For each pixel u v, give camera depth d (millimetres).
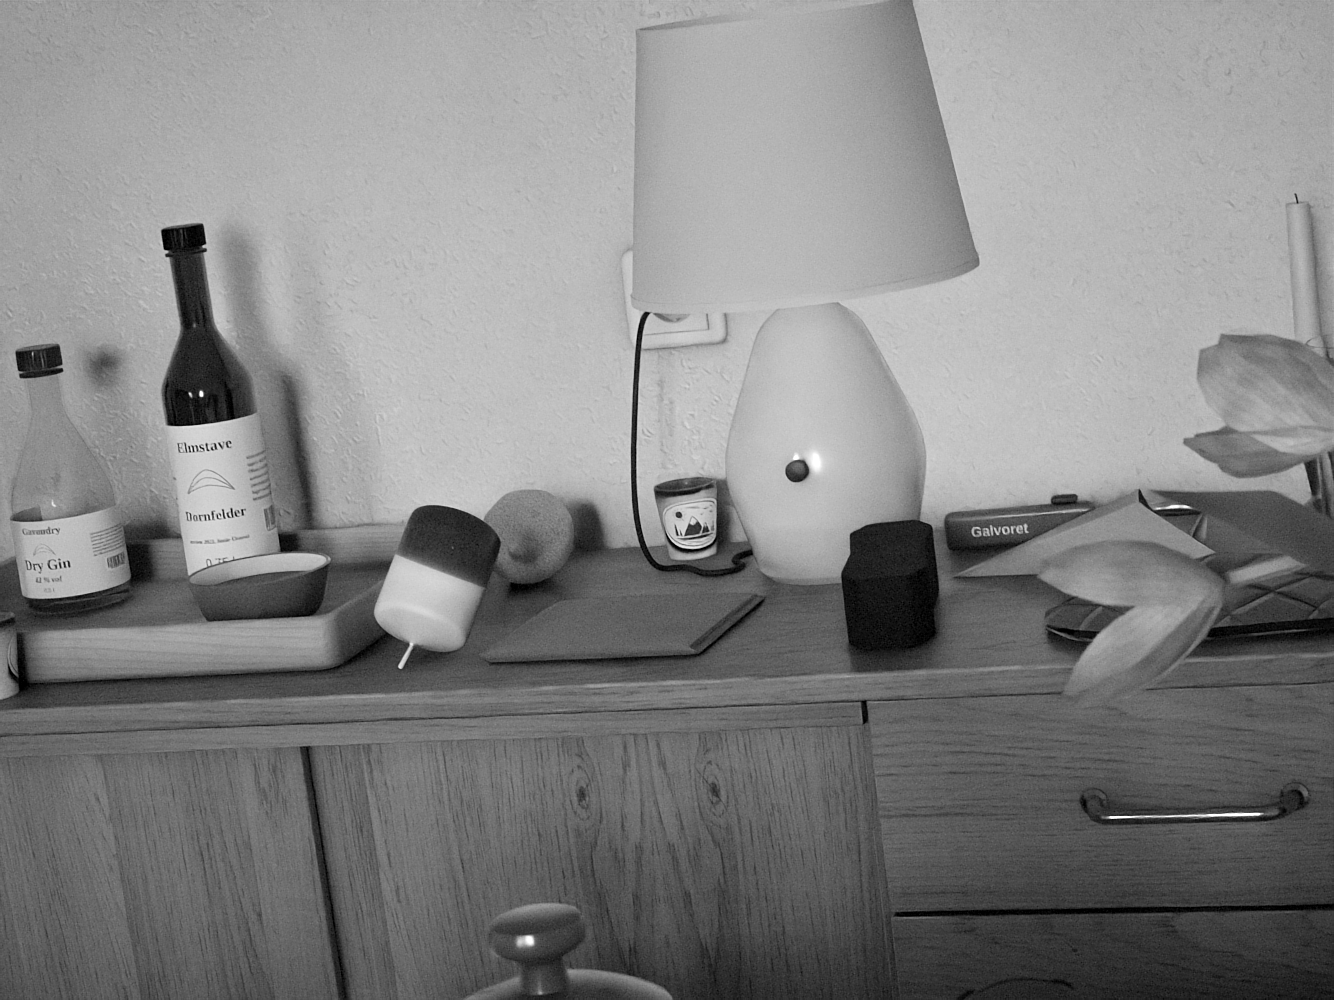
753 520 2220
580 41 2378
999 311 2327
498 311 2450
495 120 2414
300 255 2490
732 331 2395
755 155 2097
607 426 2444
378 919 2145
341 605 2162
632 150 2386
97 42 2502
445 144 2431
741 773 2037
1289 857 1898
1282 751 1884
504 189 2425
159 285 2535
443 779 2105
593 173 2399
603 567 2372
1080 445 2332
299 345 2509
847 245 2099
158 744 2123
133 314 2548
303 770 2120
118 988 2205
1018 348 2329
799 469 2168
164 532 2586
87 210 2539
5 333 2588
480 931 2123
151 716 2112
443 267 2455
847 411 2182
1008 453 2350
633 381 2306
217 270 2516
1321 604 1904
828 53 2094
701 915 2070
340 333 2495
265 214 2492
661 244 2150
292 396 2521
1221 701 1889
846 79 2098
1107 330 2305
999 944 1969
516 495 2330
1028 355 2328
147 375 2557
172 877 2170
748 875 2053
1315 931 1904
